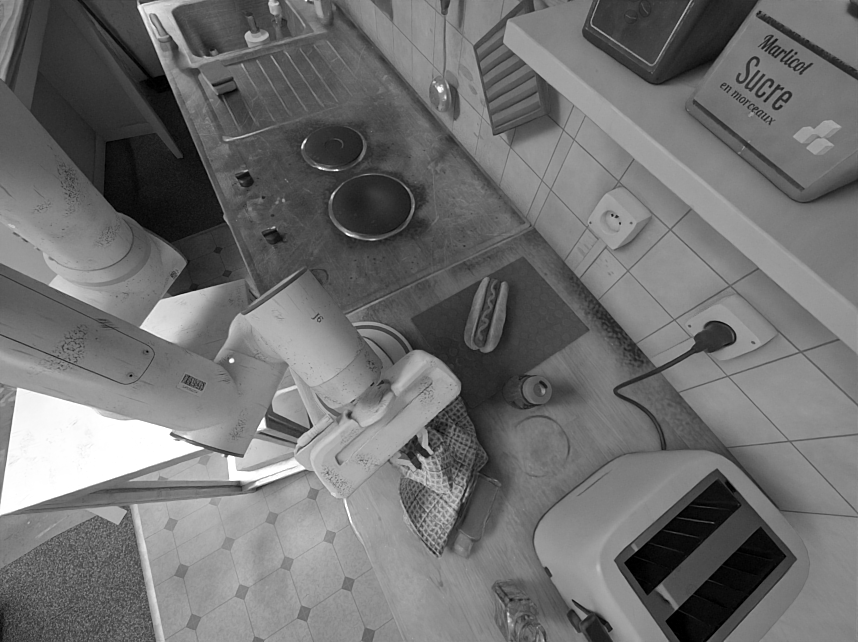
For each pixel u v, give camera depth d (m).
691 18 0.241
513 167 0.738
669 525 0.428
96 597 1.176
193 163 2.048
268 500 1.313
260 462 1.140
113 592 1.183
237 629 1.150
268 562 1.231
